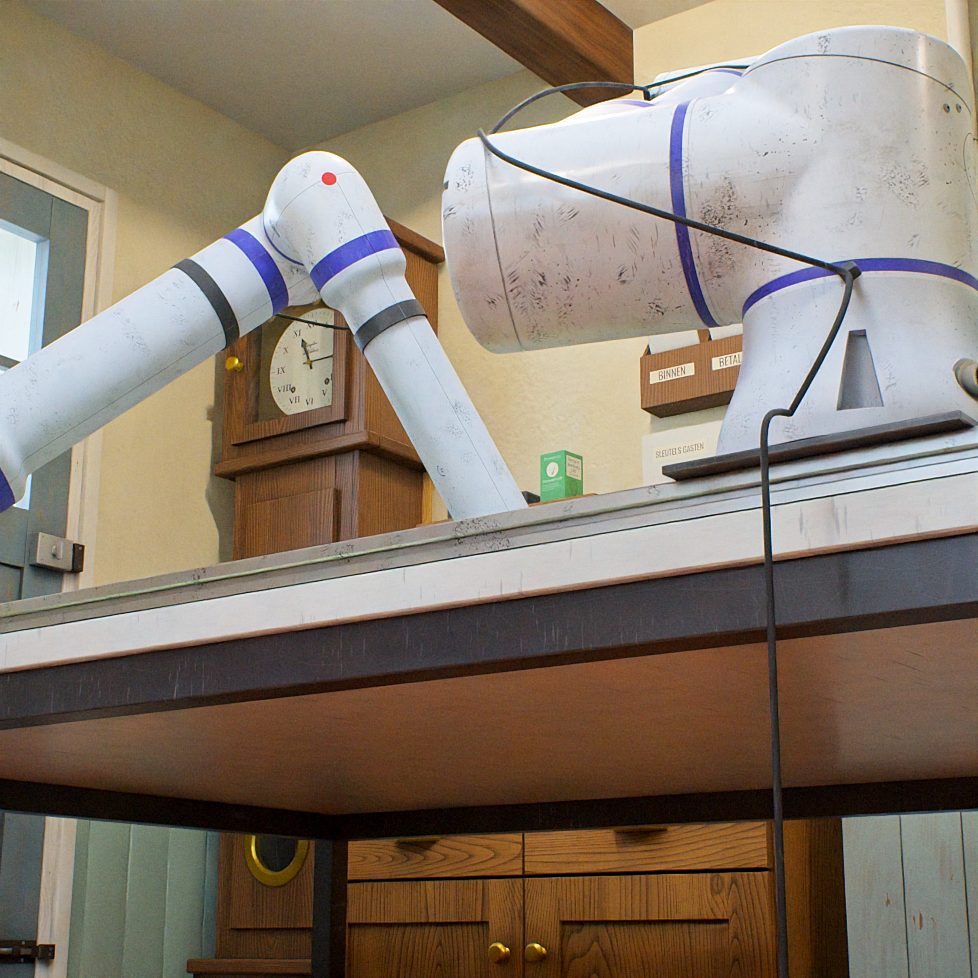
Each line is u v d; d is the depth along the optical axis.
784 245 1.098
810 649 1.335
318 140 4.263
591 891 2.804
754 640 1.075
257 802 2.635
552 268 1.166
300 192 2.027
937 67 1.115
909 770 2.146
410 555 1.224
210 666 1.319
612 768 2.148
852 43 1.107
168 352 2.077
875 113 1.092
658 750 1.965
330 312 3.823
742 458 1.057
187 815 2.575
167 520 3.784
